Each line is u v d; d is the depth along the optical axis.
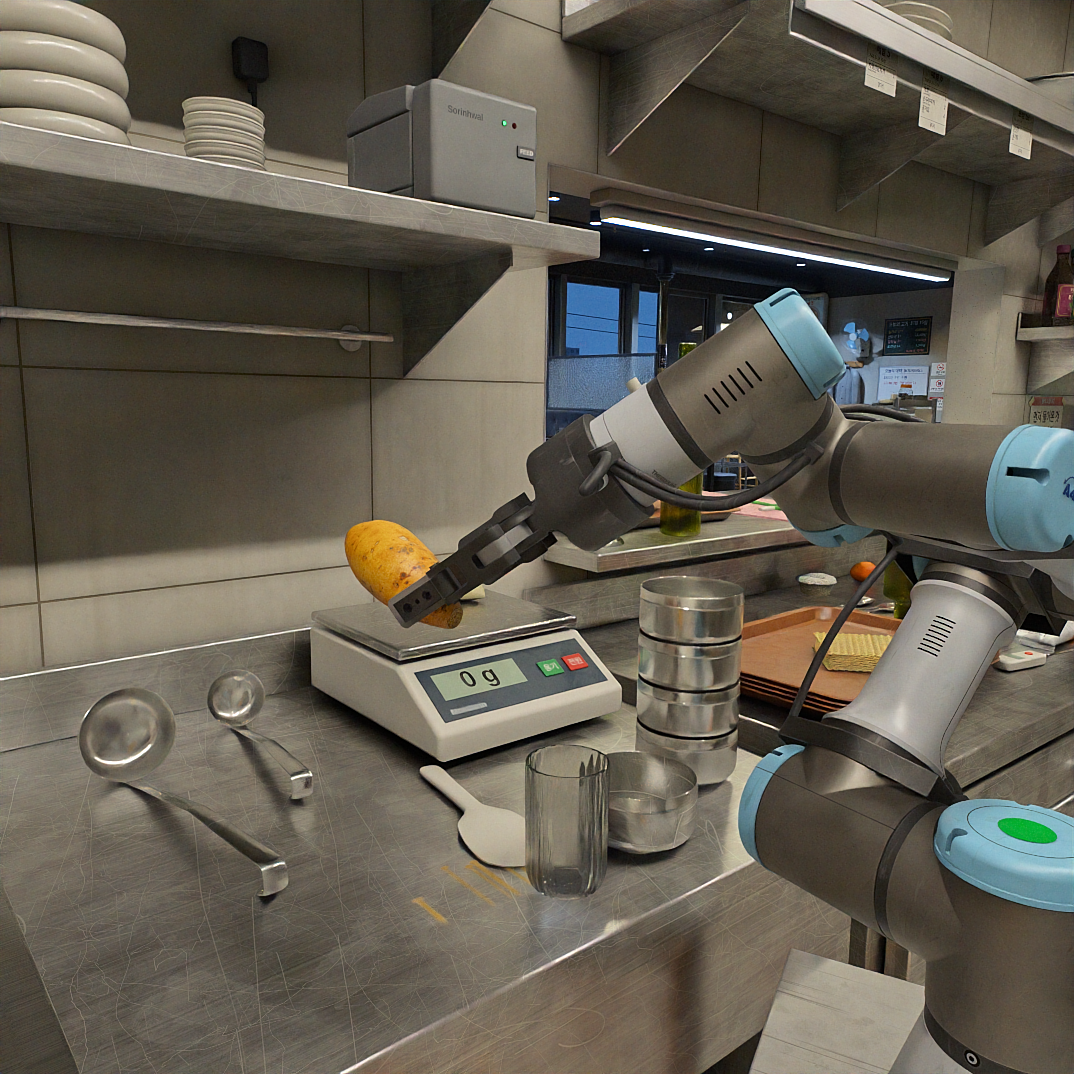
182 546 1.053
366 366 1.174
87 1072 0.509
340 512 1.177
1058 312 2.298
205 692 1.070
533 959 0.608
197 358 1.036
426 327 1.151
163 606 1.048
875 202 1.871
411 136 0.948
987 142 1.800
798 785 0.597
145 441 1.012
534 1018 0.599
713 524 1.640
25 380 0.931
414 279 1.164
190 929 0.639
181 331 1.022
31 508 0.949
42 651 0.974
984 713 1.104
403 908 0.666
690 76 1.442
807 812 0.581
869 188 1.729
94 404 0.974
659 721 0.860
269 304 1.082
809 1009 0.658
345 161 1.121
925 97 1.380
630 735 1.008
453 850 0.750
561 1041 0.637
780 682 1.078
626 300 9.712
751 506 1.888
